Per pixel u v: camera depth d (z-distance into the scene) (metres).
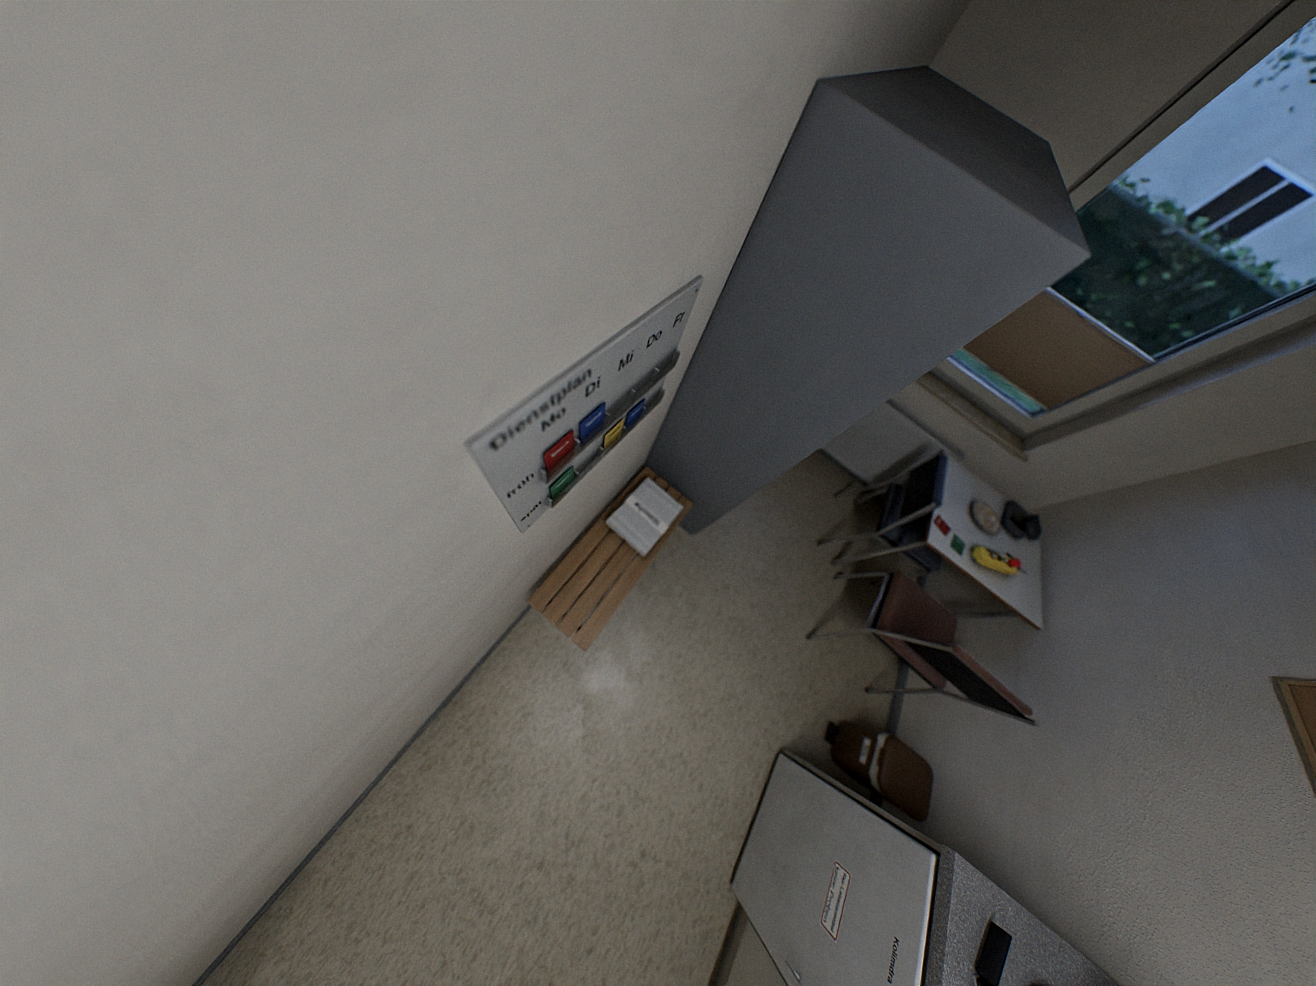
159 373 0.143
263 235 0.143
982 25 1.016
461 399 0.314
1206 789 0.920
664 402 1.136
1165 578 1.273
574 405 0.511
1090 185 1.148
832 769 1.655
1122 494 1.589
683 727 1.571
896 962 0.814
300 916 1.050
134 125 0.104
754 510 2.219
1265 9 0.784
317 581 0.308
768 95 0.407
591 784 1.391
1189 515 1.332
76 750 0.217
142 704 0.237
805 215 0.610
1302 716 0.866
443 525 0.438
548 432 0.496
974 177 0.466
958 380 1.803
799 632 1.929
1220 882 0.822
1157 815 0.958
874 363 0.719
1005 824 1.204
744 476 1.288
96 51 0.092
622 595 1.344
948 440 1.965
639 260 0.415
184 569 0.203
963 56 1.072
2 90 0.086
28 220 0.100
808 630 1.948
